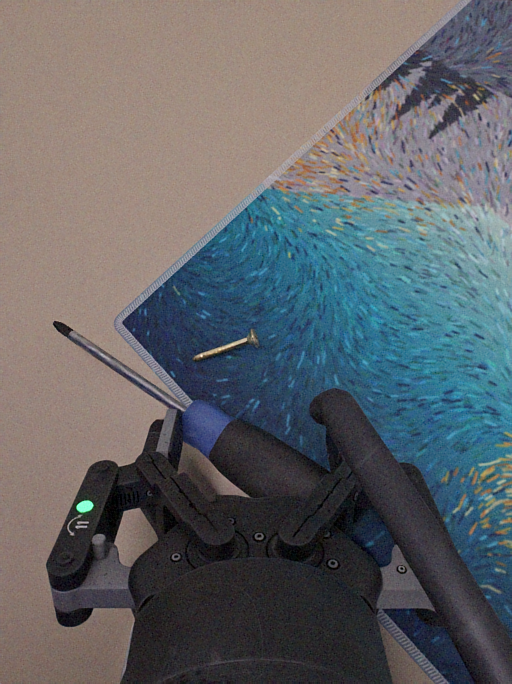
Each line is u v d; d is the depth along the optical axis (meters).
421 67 0.335
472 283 0.296
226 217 0.326
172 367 0.306
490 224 0.303
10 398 0.317
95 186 0.347
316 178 0.325
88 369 0.315
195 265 0.321
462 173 0.313
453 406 0.280
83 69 0.373
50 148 0.359
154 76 0.363
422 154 0.320
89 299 0.327
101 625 0.277
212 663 0.122
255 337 0.300
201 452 0.274
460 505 0.268
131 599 0.179
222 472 0.266
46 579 0.287
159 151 0.347
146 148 0.349
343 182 0.322
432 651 0.253
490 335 0.287
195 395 0.300
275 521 0.197
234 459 0.261
